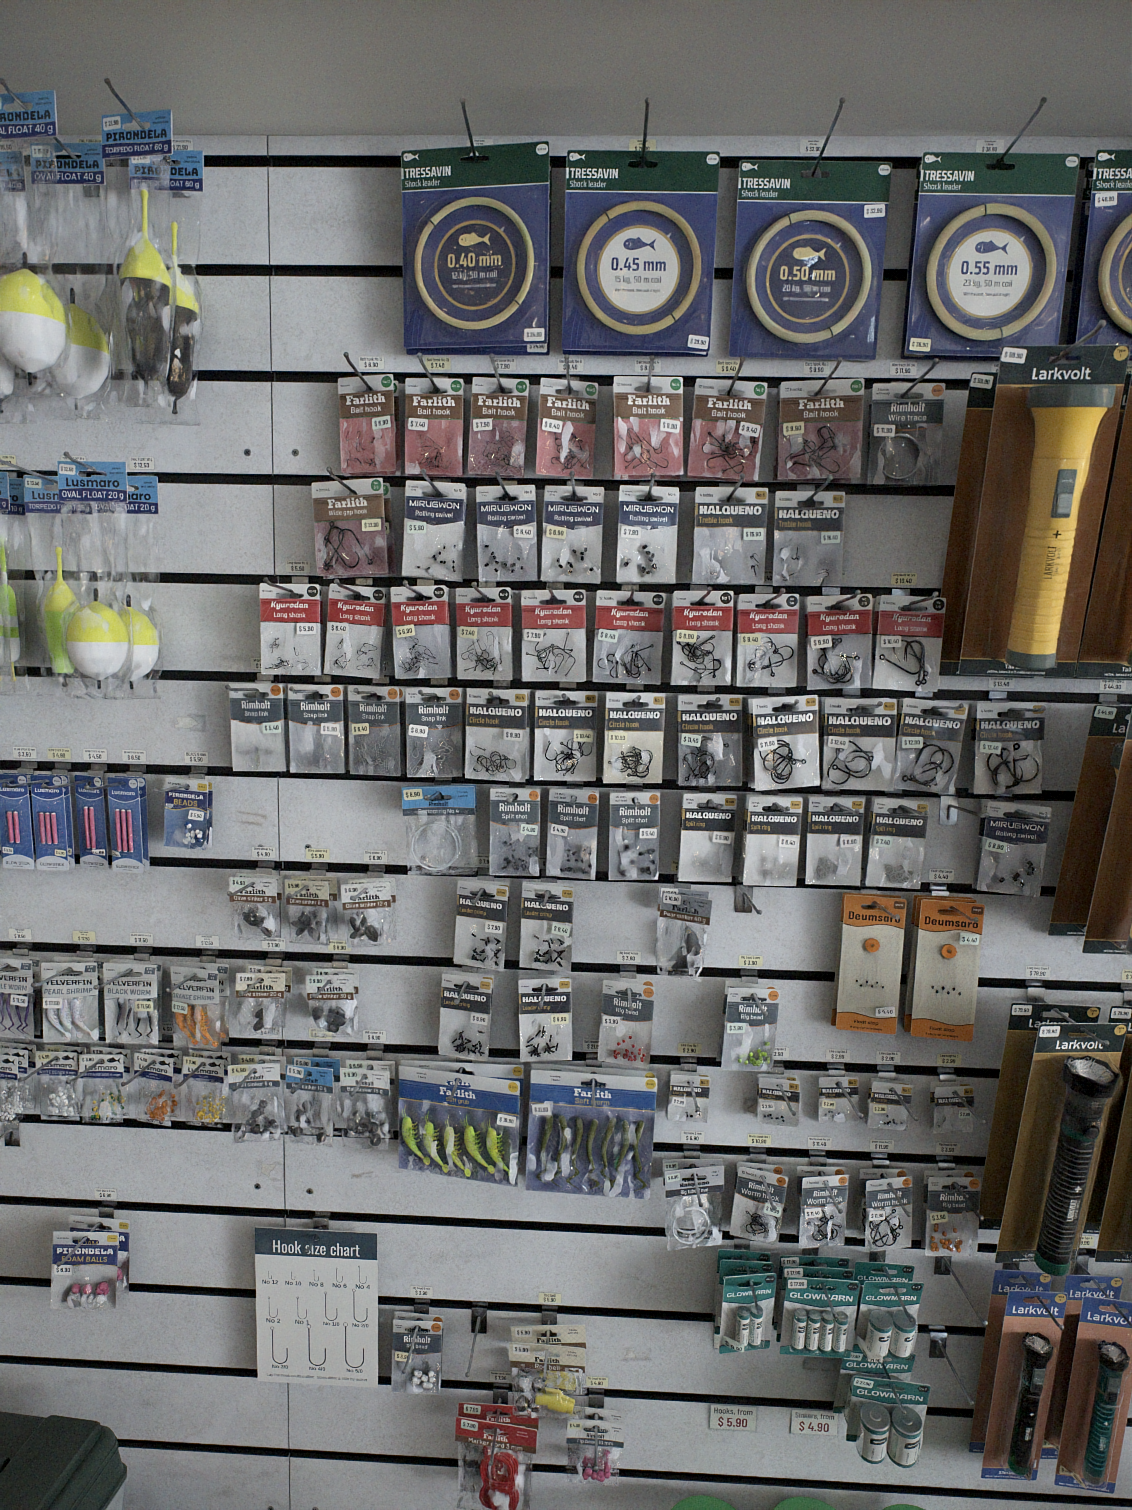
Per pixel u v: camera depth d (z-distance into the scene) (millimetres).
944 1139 1171
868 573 1087
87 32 872
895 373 1057
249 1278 1238
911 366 1055
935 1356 1208
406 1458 1277
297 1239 1203
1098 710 1031
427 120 1014
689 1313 1231
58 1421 1159
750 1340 1140
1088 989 1141
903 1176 1165
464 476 1093
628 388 1031
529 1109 1154
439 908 1162
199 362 1090
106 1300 1204
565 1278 1218
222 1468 1277
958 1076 1160
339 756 1121
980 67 896
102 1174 1228
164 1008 1195
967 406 1005
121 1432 1277
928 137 1025
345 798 1149
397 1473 1266
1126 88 925
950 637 1078
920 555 1082
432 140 1048
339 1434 1262
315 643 1099
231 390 1092
